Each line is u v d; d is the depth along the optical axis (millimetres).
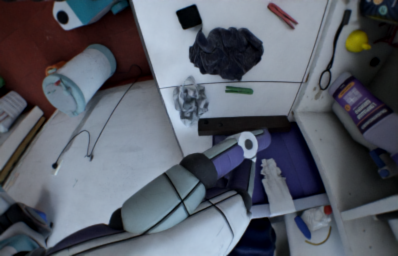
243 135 84
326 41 205
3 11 537
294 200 253
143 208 51
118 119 901
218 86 341
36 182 624
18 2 532
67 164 700
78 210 517
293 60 269
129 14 816
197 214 56
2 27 620
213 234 52
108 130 845
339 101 262
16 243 81
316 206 238
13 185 613
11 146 1079
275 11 187
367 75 241
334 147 283
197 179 64
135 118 882
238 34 216
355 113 219
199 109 350
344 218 177
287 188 275
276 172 305
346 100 241
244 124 398
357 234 157
